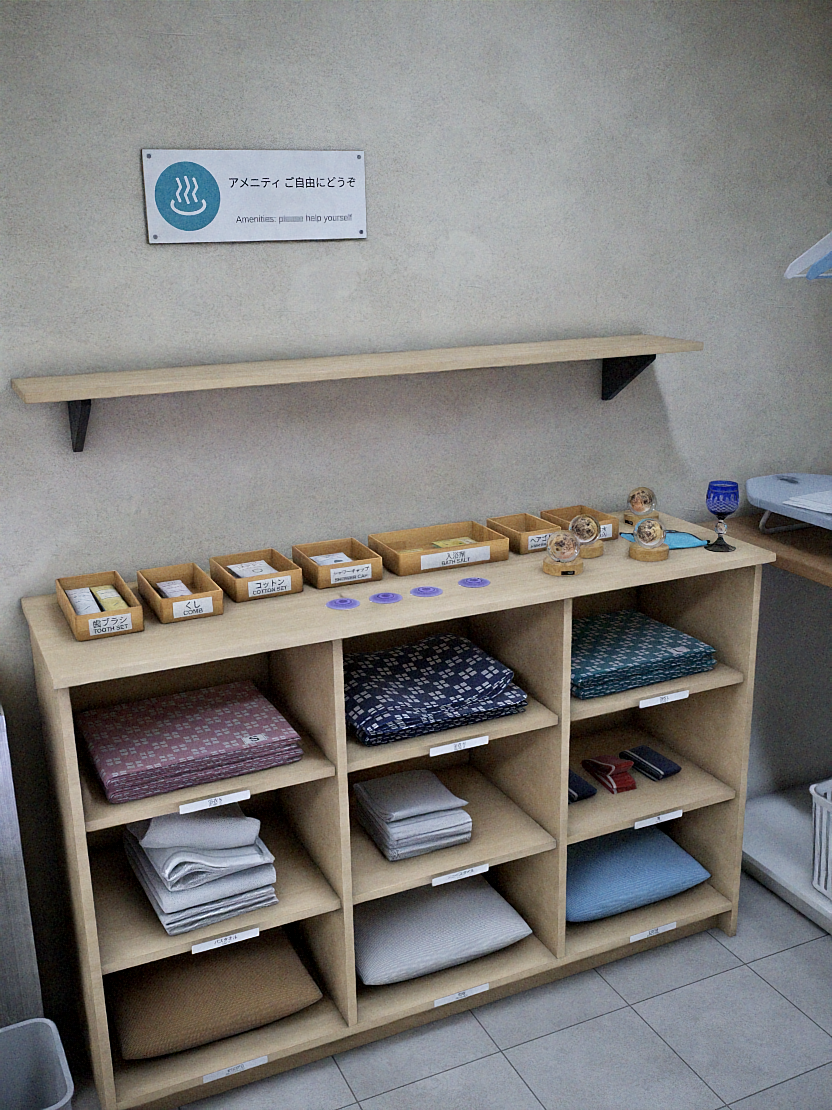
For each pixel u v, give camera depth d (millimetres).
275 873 2014
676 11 2321
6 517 2009
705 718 2470
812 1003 2282
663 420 2565
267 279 2100
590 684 2217
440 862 2158
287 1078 2111
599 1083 2083
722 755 2433
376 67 2088
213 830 1970
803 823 2809
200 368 2034
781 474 2693
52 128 1884
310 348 2169
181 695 2156
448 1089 2076
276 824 2307
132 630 1857
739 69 2419
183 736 1987
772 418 2700
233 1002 2059
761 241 2556
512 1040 2197
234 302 2085
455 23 2130
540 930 2345
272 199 2060
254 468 2182
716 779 2454
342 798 1980
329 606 1968
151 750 1935
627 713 2723
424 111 2148
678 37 2338
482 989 2226
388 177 2150
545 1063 2135
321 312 2160
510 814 2327
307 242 2115
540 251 2326
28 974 1926
